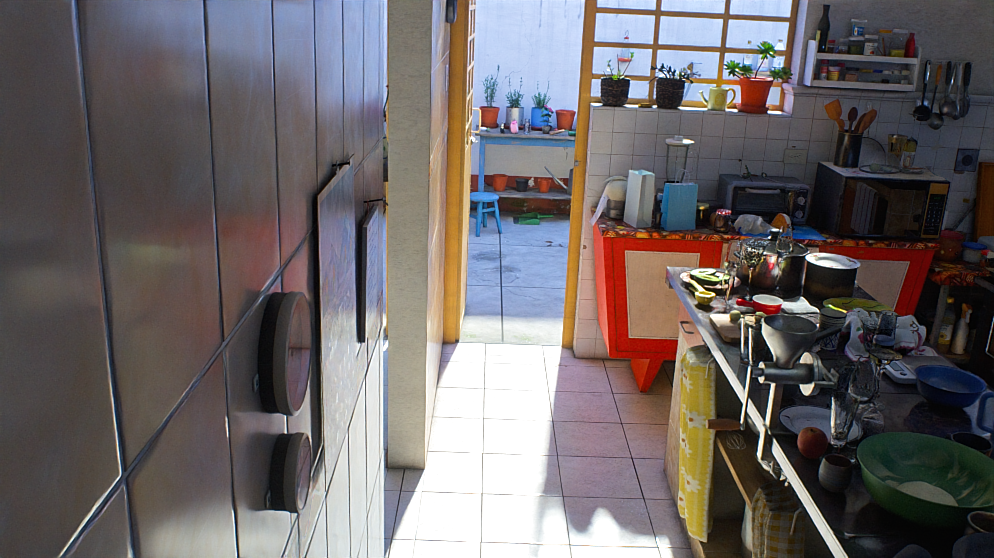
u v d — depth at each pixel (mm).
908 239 4032
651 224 4099
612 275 4039
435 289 3841
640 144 4326
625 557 3022
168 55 550
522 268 6171
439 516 3219
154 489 553
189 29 587
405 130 3108
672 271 3335
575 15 7247
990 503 1742
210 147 647
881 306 2983
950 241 4087
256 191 778
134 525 521
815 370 2032
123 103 484
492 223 7338
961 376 2327
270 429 864
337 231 1174
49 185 404
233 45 690
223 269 687
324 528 1196
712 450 2843
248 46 733
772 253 3129
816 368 2033
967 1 4115
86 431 453
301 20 933
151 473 547
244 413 765
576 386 4343
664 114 4280
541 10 7235
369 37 1463
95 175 454
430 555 2992
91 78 443
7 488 376
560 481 3488
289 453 873
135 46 497
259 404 817
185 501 614
